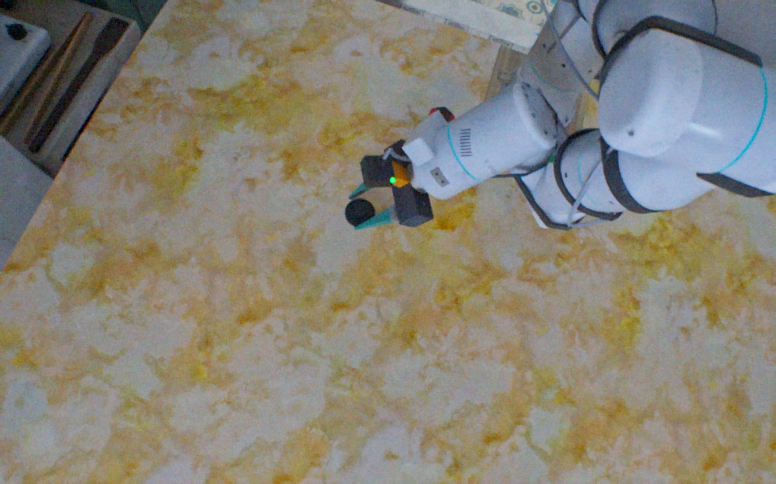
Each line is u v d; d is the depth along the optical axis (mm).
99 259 810
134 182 861
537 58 863
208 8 999
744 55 370
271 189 890
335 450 765
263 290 831
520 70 940
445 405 809
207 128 912
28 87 1096
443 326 851
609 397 847
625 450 820
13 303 767
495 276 891
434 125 739
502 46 1045
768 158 372
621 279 922
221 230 854
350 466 760
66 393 736
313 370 801
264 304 824
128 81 922
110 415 736
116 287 799
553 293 895
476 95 1010
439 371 826
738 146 366
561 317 883
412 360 826
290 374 794
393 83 994
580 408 834
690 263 953
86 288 792
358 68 995
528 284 895
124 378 756
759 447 850
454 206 925
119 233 828
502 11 2182
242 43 981
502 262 902
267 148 914
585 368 858
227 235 853
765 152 368
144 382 759
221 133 912
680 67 345
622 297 910
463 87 1012
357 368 811
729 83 350
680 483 812
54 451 708
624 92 388
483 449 794
